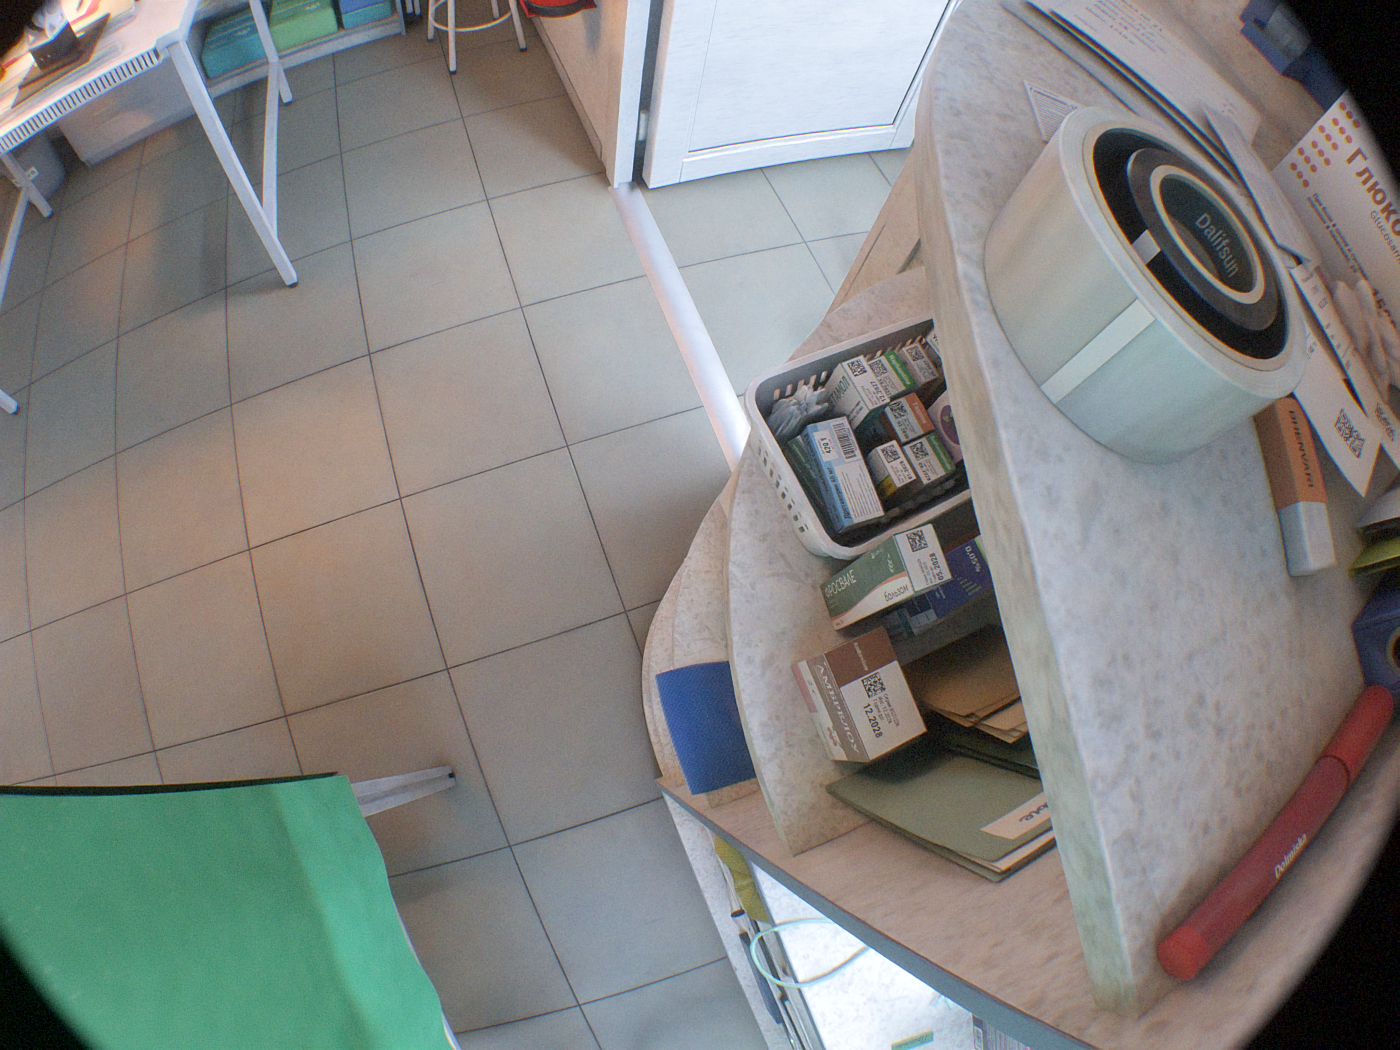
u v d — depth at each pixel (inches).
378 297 67.02
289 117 75.07
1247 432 6.98
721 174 76.40
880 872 13.86
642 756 55.96
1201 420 5.46
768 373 19.53
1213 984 4.28
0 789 7.82
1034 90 8.54
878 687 16.74
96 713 50.31
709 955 50.78
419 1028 21.10
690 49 55.69
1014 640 6.49
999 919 8.91
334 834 23.07
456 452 62.62
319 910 18.59
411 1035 20.03
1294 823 4.84
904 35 61.38
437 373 64.90
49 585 53.29
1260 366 4.90
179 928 10.87
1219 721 5.70
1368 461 6.47
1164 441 6.01
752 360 68.56
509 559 60.07
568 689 57.13
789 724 19.25
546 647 58.05
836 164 79.16
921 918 10.41
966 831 12.46
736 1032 48.40
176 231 67.99
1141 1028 4.39
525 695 56.60
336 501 60.00
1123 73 8.73
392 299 67.08
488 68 79.93
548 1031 47.06
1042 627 5.99
